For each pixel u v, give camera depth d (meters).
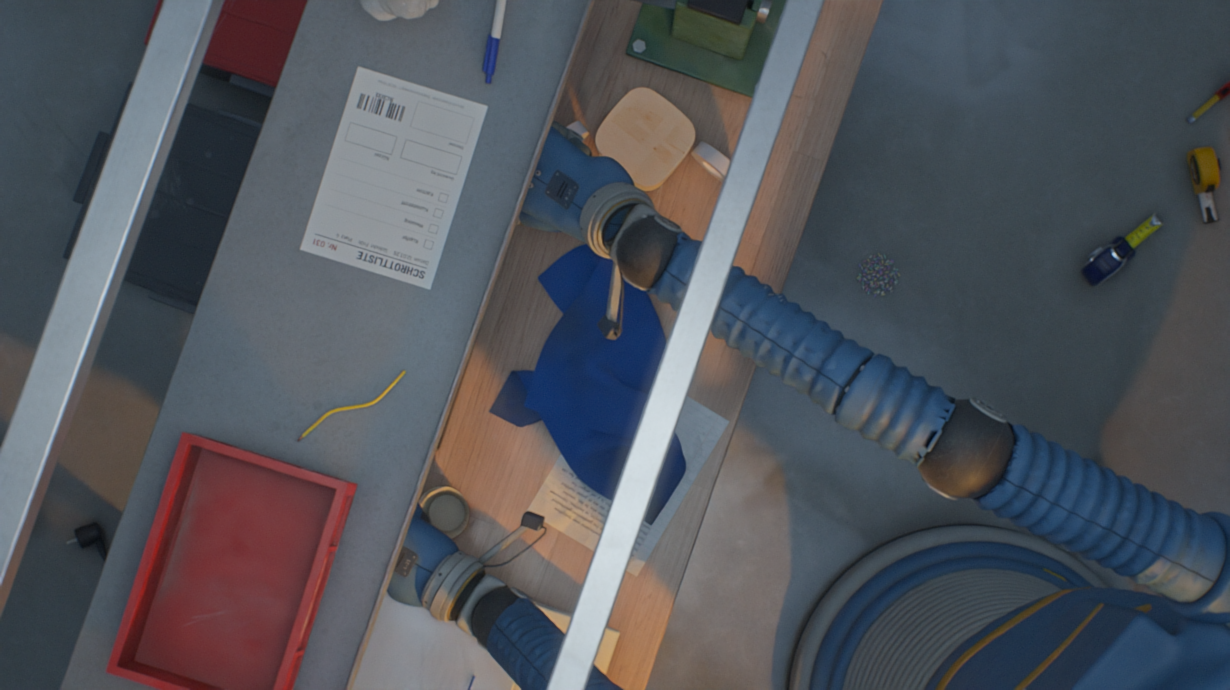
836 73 2.999
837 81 2.998
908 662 3.350
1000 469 2.450
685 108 2.996
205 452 2.432
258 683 2.419
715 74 2.986
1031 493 2.462
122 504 3.847
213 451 2.432
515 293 2.983
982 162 3.878
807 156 2.993
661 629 2.960
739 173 1.864
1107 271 3.786
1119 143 3.880
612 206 2.585
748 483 3.849
